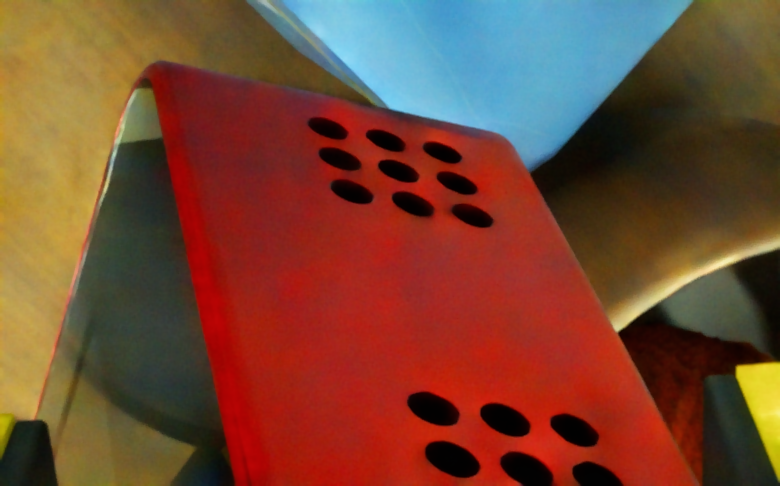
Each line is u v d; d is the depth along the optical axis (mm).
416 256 99
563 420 90
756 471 88
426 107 262
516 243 105
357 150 109
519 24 264
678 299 372
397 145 113
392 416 84
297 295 91
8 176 318
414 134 114
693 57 368
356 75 259
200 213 95
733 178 287
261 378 83
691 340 328
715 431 94
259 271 92
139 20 318
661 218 279
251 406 81
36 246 325
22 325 329
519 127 269
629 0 270
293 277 92
